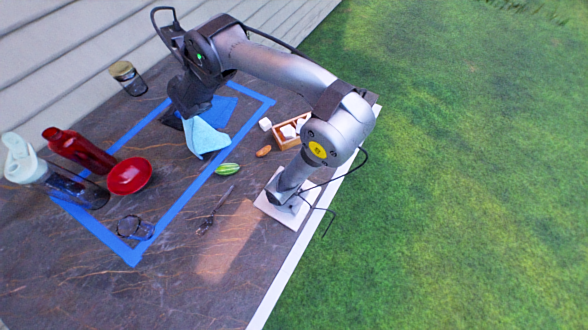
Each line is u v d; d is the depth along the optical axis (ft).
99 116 2.805
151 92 3.005
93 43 2.905
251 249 2.053
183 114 1.745
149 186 2.351
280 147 2.537
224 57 0.982
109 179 2.193
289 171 1.463
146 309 1.830
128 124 2.745
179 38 1.525
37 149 2.886
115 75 2.629
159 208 2.238
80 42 2.765
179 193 2.314
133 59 3.398
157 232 2.125
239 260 2.009
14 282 1.923
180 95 1.602
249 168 2.455
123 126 2.730
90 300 1.860
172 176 2.407
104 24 2.888
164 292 1.888
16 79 2.451
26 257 2.018
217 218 2.190
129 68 2.681
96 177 2.400
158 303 1.851
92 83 3.095
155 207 2.242
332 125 0.767
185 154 2.540
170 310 1.827
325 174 2.421
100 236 2.106
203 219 2.185
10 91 2.478
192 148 2.317
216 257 2.020
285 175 1.597
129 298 1.867
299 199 2.151
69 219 2.183
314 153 0.880
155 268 1.976
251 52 0.872
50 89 2.737
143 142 2.618
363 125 0.816
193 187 2.346
